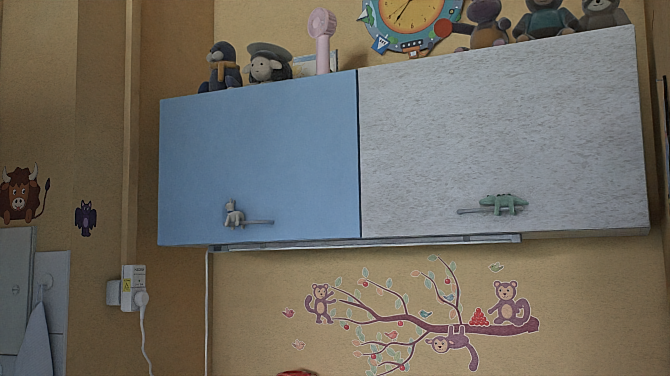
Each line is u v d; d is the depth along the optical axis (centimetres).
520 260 171.3
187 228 170.1
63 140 164.9
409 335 181.9
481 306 174.3
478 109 140.3
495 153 137.7
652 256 158.3
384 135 149.1
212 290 211.6
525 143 135.3
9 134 173.6
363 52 197.8
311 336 194.8
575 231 134.5
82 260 163.0
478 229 137.5
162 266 190.1
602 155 128.7
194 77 210.9
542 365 166.2
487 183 137.7
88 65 169.5
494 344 171.8
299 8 209.4
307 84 159.3
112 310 171.1
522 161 135.1
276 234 158.4
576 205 129.7
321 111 156.8
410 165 145.6
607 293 161.6
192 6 212.7
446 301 178.4
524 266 170.7
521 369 168.2
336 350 190.8
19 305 162.4
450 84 143.6
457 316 176.7
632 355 157.8
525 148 135.2
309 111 158.2
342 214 151.4
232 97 168.5
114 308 171.7
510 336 170.3
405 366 181.4
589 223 128.3
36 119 169.9
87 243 164.9
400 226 145.0
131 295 166.4
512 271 171.8
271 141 162.0
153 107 191.5
